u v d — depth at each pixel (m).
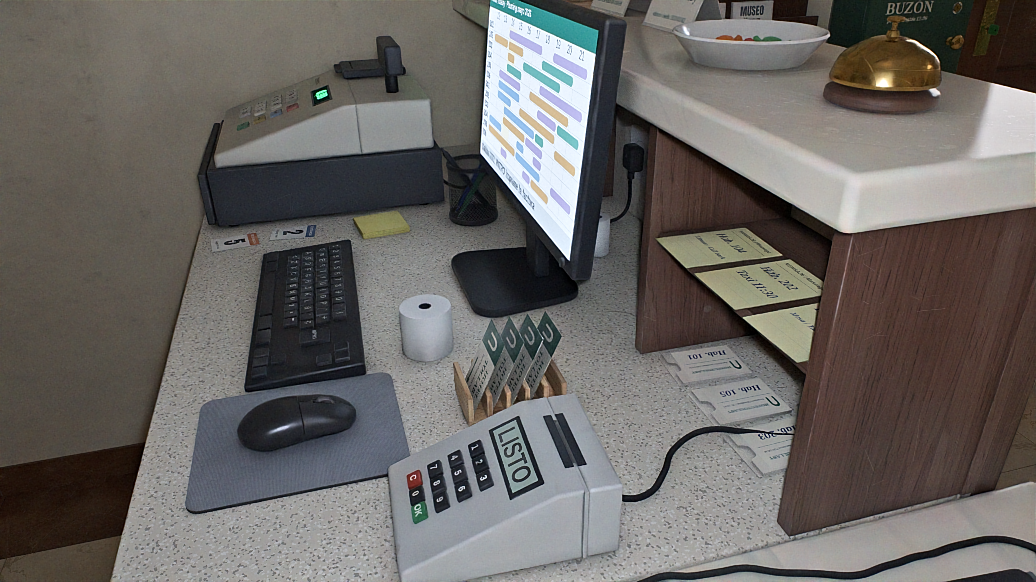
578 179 0.760
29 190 1.476
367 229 1.179
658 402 0.774
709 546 0.600
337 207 1.249
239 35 1.457
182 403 0.785
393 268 1.073
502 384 0.742
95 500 1.730
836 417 0.557
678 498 0.649
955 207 0.469
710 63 0.734
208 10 1.423
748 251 0.743
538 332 0.738
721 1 1.688
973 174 0.462
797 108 0.585
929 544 0.598
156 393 1.744
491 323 0.759
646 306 0.828
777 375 0.815
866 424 0.571
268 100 1.392
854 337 0.525
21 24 1.350
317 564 0.589
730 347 0.868
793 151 0.493
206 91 1.485
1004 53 1.989
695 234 0.783
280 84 1.518
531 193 0.913
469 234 1.180
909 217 0.462
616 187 1.306
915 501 0.634
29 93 1.402
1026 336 0.575
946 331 0.549
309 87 1.379
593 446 0.599
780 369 0.825
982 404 0.600
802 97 0.618
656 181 0.760
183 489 0.668
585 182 0.749
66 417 1.708
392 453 0.702
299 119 1.197
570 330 0.908
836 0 1.764
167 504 0.652
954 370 0.571
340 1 1.481
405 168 1.252
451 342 0.864
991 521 0.619
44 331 1.607
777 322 0.616
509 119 0.991
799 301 0.650
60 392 1.678
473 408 0.731
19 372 1.632
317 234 1.189
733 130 0.557
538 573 0.578
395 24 1.528
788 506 0.601
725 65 0.724
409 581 0.554
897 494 0.622
